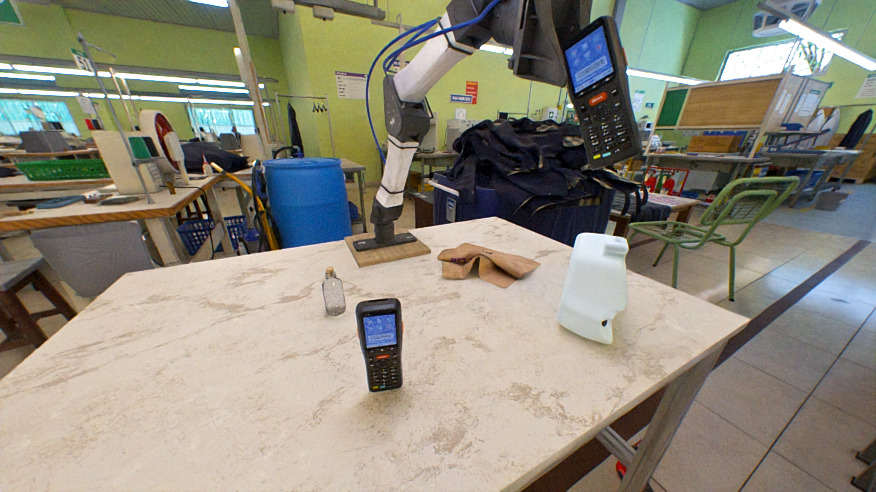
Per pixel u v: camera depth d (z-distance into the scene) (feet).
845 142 17.051
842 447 3.336
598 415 1.162
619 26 23.898
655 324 1.720
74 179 6.477
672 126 12.751
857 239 9.914
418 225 9.538
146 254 4.118
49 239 3.558
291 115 11.382
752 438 3.416
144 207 4.173
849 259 8.326
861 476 2.928
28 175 6.150
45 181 6.213
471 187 5.308
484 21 1.381
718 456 3.220
